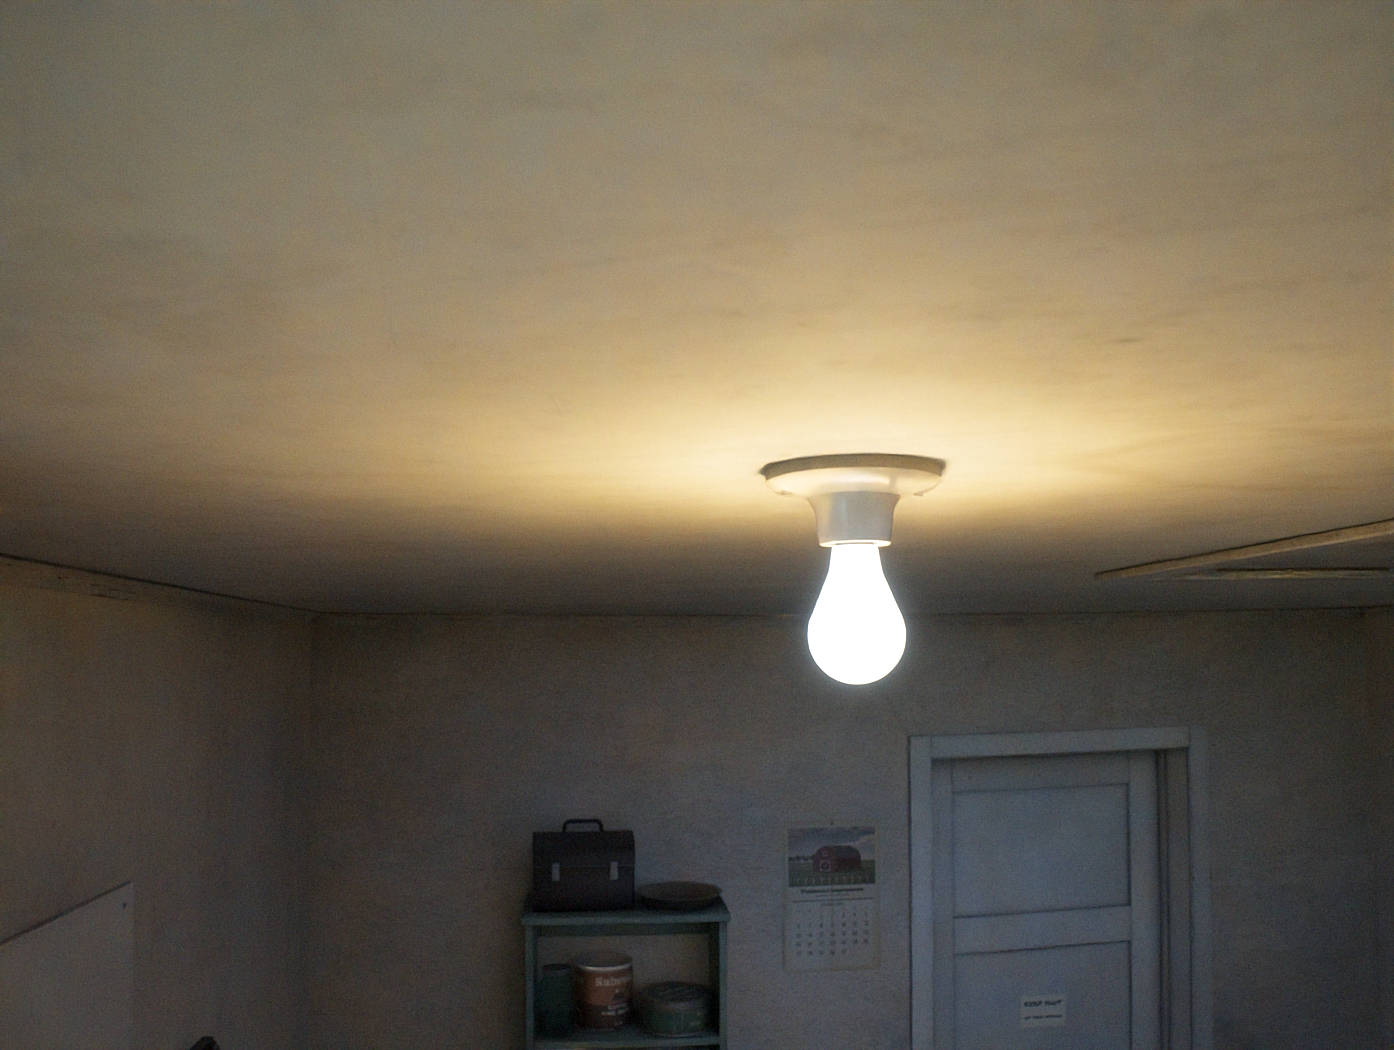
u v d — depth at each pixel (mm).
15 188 260
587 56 211
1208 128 237
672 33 203
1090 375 459
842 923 2942
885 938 2956
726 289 352
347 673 2890
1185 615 3180
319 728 2861
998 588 1947
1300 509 899
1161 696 3149
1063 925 3170
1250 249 310
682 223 297
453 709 2911
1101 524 995
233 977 2162
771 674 3025
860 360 438
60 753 1448
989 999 3124
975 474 714
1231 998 3045
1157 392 488
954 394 495
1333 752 3191
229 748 2191
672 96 228
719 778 2968
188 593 1906
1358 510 909
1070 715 3108
